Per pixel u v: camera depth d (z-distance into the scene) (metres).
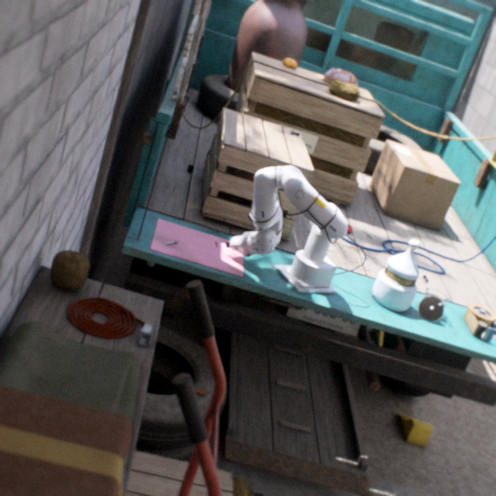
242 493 2.383
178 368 2.889
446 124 4.649
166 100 2.945
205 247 2.783
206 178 3.183
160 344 2.909
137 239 2.651
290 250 3.017
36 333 1.446
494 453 3.768
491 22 7.769
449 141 4.648
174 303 3.017
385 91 4.813
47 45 1.126
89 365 1.445
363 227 3.538
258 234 2.694
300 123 3.522
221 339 3.897
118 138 3.057
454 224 4.047
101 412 1.145
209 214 2.995
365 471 3.310
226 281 2.650
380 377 4.074
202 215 3.045
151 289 2.994
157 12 3.232
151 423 2.398
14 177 1.164
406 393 3.878
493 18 7.753
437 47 4.782
